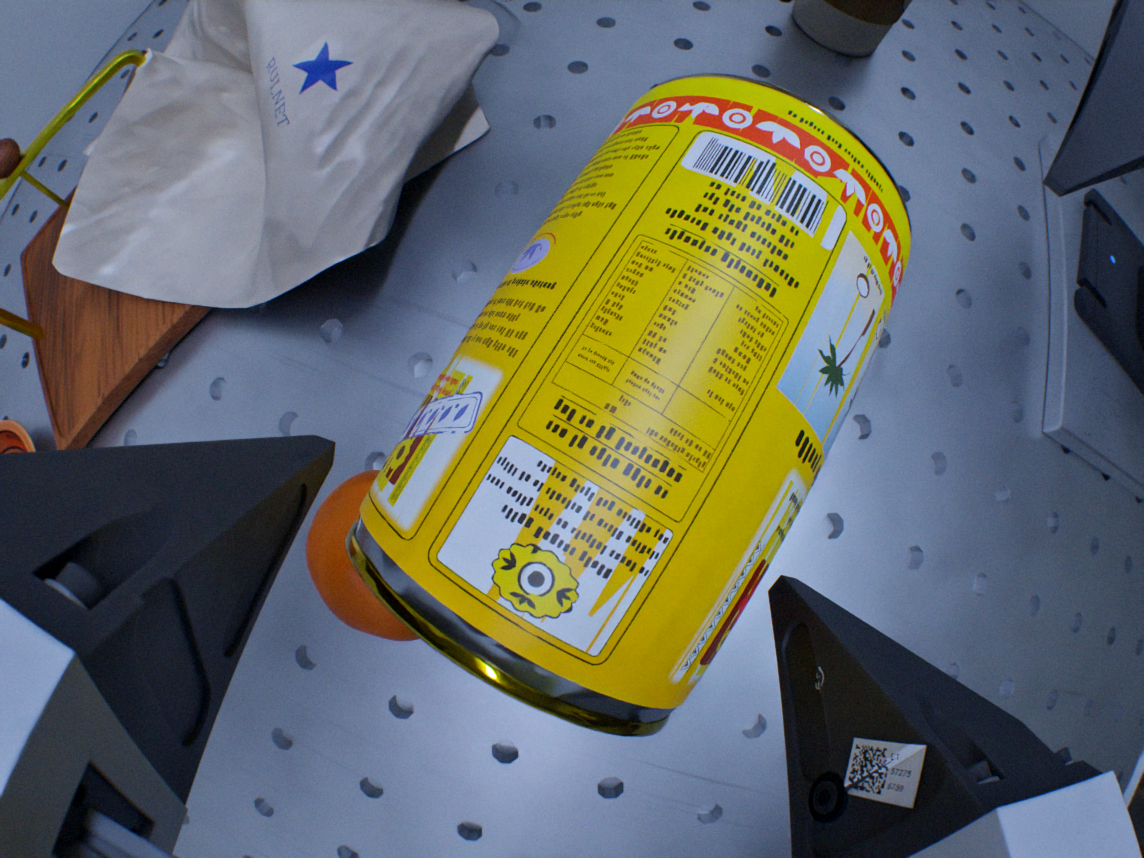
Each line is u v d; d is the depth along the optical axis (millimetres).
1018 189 276
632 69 287
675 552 75
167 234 245
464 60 215
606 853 215
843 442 248
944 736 57
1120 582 229
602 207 87
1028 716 219
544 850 216
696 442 75
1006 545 237
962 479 244
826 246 80
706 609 80
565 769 224
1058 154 60
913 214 270
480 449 79
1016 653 226
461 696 230
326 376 256
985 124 286
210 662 52
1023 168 283
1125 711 212
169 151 228
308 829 216
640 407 75
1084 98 56
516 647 71
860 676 69
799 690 83
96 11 272
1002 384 253
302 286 264
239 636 62
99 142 187
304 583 239
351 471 248
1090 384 234
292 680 231
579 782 223
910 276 263
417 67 203
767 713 227
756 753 224
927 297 261
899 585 236
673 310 77
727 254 78
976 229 269
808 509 243
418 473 83
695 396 75
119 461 52
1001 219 271
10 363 263
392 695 230
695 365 76
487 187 272
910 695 64
